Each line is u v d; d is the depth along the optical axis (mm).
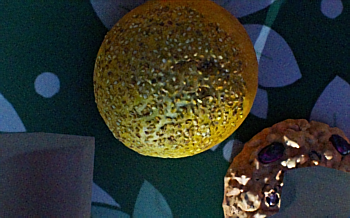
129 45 355
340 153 397
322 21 401
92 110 383
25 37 375
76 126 382
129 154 387
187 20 358
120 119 359
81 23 380
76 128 382
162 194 391
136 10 365
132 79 352
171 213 392
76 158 143
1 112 375
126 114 357
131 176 388
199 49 354
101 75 361
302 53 400
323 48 402
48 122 379
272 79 398
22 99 376
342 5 403
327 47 402
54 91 379
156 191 390
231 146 396
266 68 397
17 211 127
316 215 108
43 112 378
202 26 358
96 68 366
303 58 401
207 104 357
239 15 393
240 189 388
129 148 387
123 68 354
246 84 367
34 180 131
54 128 380
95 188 385
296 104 401
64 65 379
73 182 144
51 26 377
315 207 112
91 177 170
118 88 355
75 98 381
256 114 398
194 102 355
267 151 386
